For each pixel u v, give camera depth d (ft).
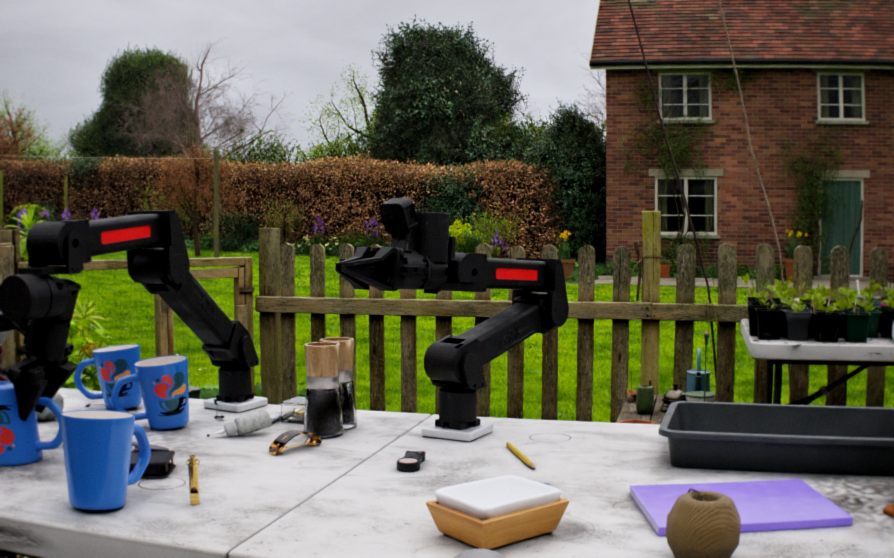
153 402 4.859
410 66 92.240
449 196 68.090
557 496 3.237
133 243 4.468
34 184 78.816
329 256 67.537
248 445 4.610
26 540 3.295
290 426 5.075
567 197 65.728
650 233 12.261
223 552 3.056
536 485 3.338
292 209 70.439
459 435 4.731
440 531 3.251
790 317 8.736
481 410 12.970
